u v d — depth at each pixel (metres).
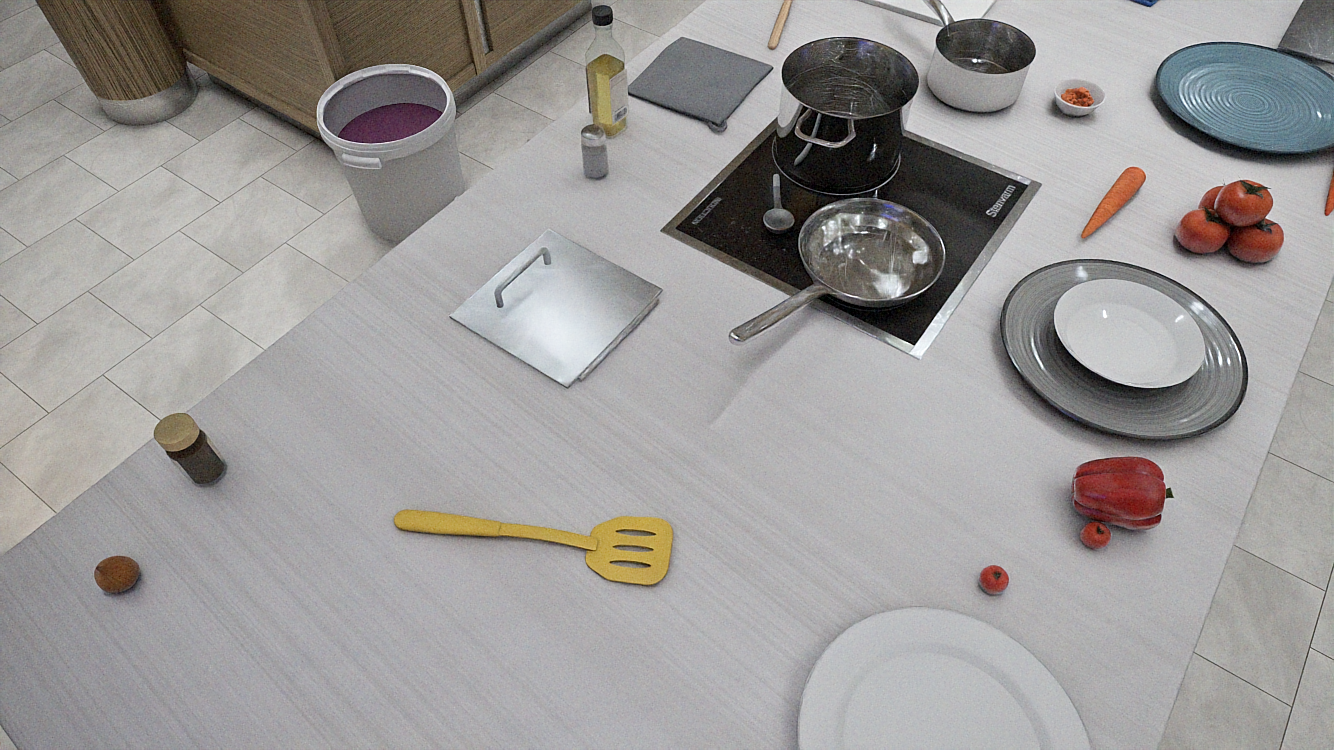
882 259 1.265
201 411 1.129
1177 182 1.366
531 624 0.953
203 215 2.702
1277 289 1.230
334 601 0.972
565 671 0.922
